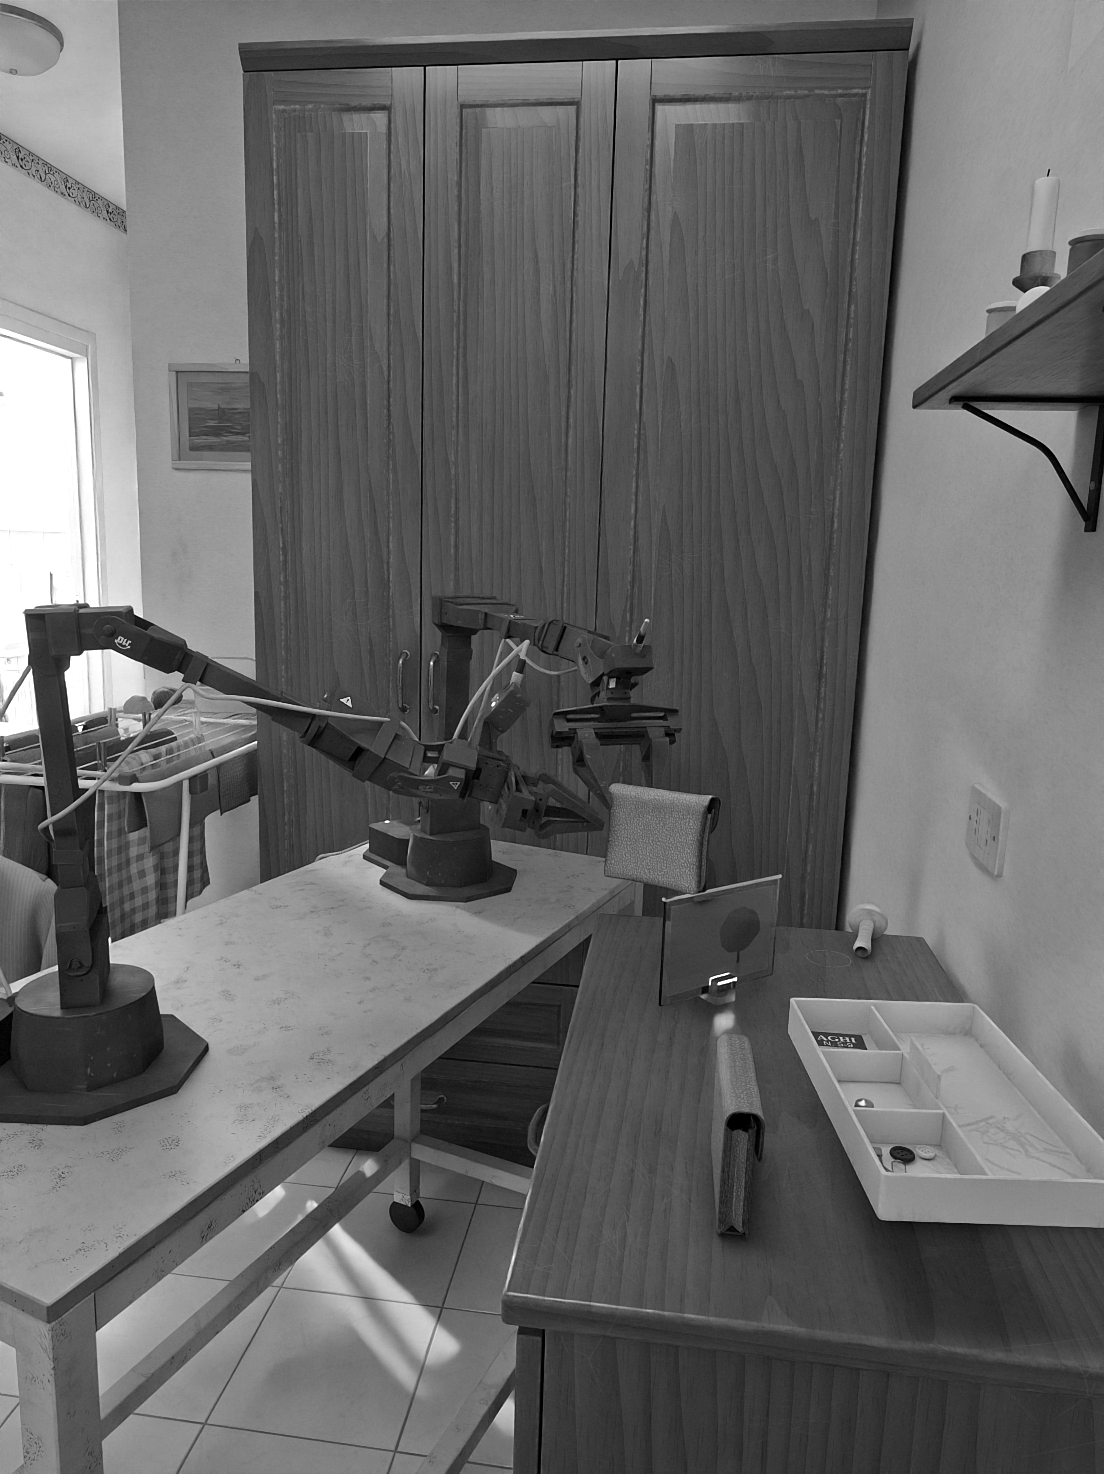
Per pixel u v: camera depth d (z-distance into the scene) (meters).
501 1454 1.533
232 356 2.562
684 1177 0.811
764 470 1.886
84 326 4.111
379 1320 1.793
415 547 1.997
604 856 2.054
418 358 1.934
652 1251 0.723
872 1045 0.895
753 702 1.962
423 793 1.019
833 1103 0.768
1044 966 0.955
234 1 2.415
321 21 2.397
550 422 1.924
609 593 1.962
